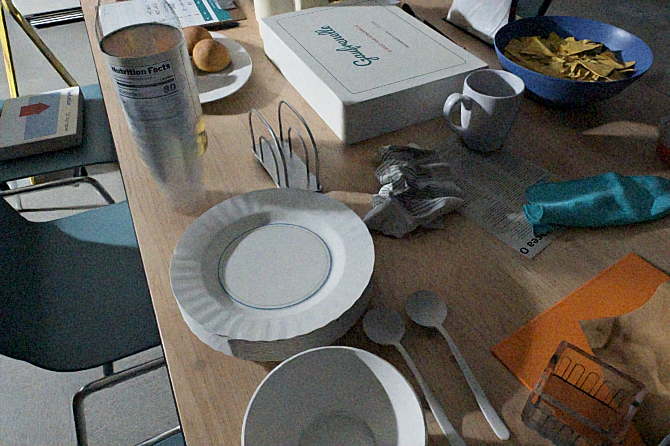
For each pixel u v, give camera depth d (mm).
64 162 1239
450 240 634
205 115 857
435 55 843
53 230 1058
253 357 494
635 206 656
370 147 781
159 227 661
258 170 744
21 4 2793
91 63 2616
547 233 639
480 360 512
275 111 862
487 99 689
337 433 419
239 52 989
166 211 683
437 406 470
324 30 922
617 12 2961
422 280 588
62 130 1272
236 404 483
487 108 698
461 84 813
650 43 2661
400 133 807
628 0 3088
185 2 1217
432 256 615
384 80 785
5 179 1196
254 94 905
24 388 1301
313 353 420
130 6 1204
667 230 640
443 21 1120
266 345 478
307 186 710
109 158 1253
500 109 696
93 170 1959
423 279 589
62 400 1275
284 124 832
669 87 2331
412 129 815
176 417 1237
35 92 2407
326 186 715
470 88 703
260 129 823
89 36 1096
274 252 574
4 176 1207
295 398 422
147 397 1276
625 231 640
